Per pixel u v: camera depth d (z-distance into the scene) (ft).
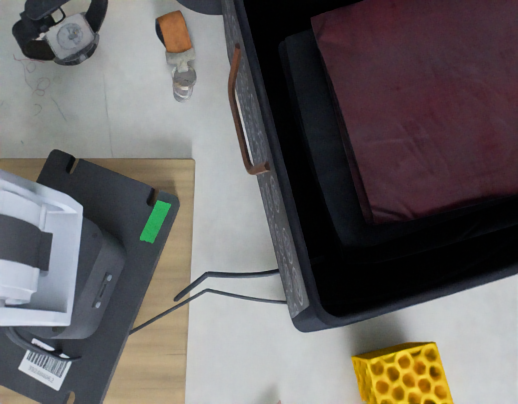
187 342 1.208
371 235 1.088
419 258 1.263
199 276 1.265
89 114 1.398
